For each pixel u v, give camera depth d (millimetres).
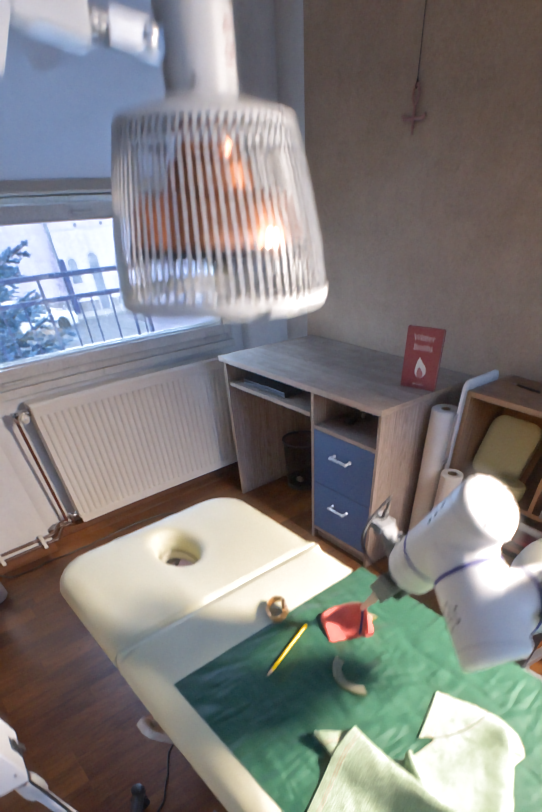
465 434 1678
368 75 1478
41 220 1539
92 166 1510
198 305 362
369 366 1879
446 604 570
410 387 1681
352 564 2124
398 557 653
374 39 1407
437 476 1812
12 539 2057
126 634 915
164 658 867
